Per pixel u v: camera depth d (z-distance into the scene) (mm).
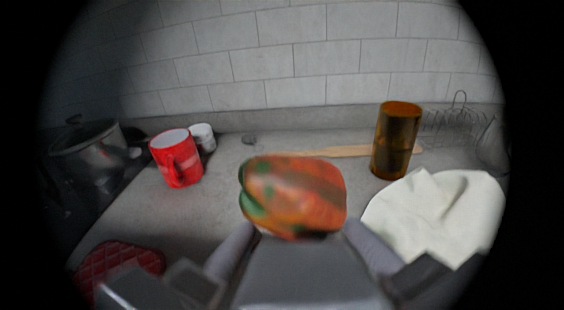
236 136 561
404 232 245
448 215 256
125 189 416
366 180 365
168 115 589
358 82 480
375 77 468
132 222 336
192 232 310
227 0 417
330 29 427
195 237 302
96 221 343
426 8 373
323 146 473
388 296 206
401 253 228
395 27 405
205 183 407
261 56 475
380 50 435
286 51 463
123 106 593
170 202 371
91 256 268
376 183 355
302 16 420
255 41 459
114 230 323
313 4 404
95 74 544
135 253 272
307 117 531
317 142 490
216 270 95
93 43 492
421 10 377
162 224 328
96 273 244
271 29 441
